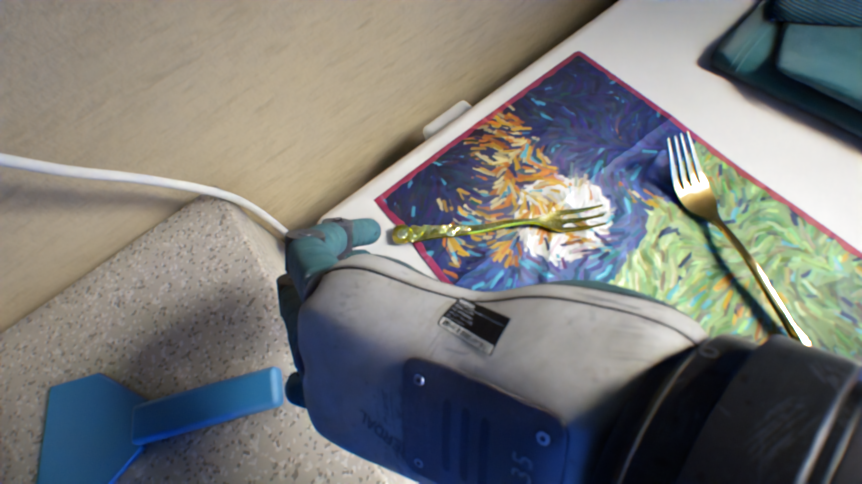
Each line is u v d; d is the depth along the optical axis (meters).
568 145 0.322
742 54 0.314
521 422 0.086
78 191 0.276
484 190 0.319
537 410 0.083
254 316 0.280
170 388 0.271
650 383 0.077
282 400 0.251
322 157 0.386
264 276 0.290
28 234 0.277
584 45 0.357
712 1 0.351
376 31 0.324
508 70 0.459
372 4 0.306
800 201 0.276
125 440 0.257
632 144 0.312
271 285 0.287
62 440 0.264
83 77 0.233
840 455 0.057
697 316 0.260
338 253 0.186
